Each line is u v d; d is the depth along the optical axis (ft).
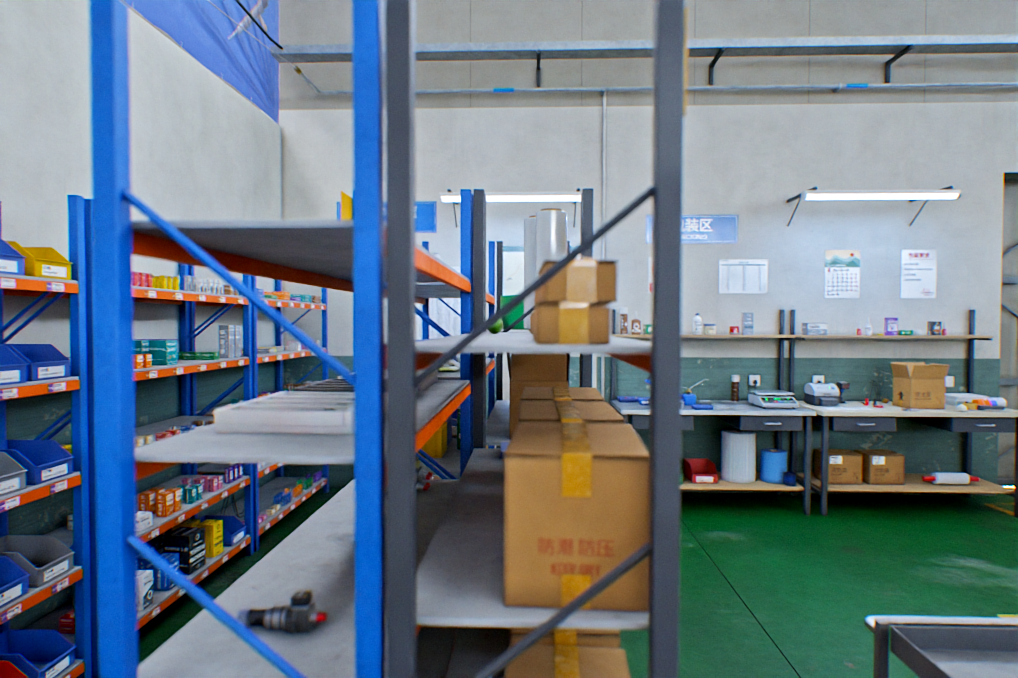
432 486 7.749
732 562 13.323
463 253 8.025
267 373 18.130
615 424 4.544
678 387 3.209
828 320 18.585
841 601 11.462
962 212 18.355
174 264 13.413
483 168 18.863
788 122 18.481
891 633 4.566
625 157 18.691
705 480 17.280
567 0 18.638
